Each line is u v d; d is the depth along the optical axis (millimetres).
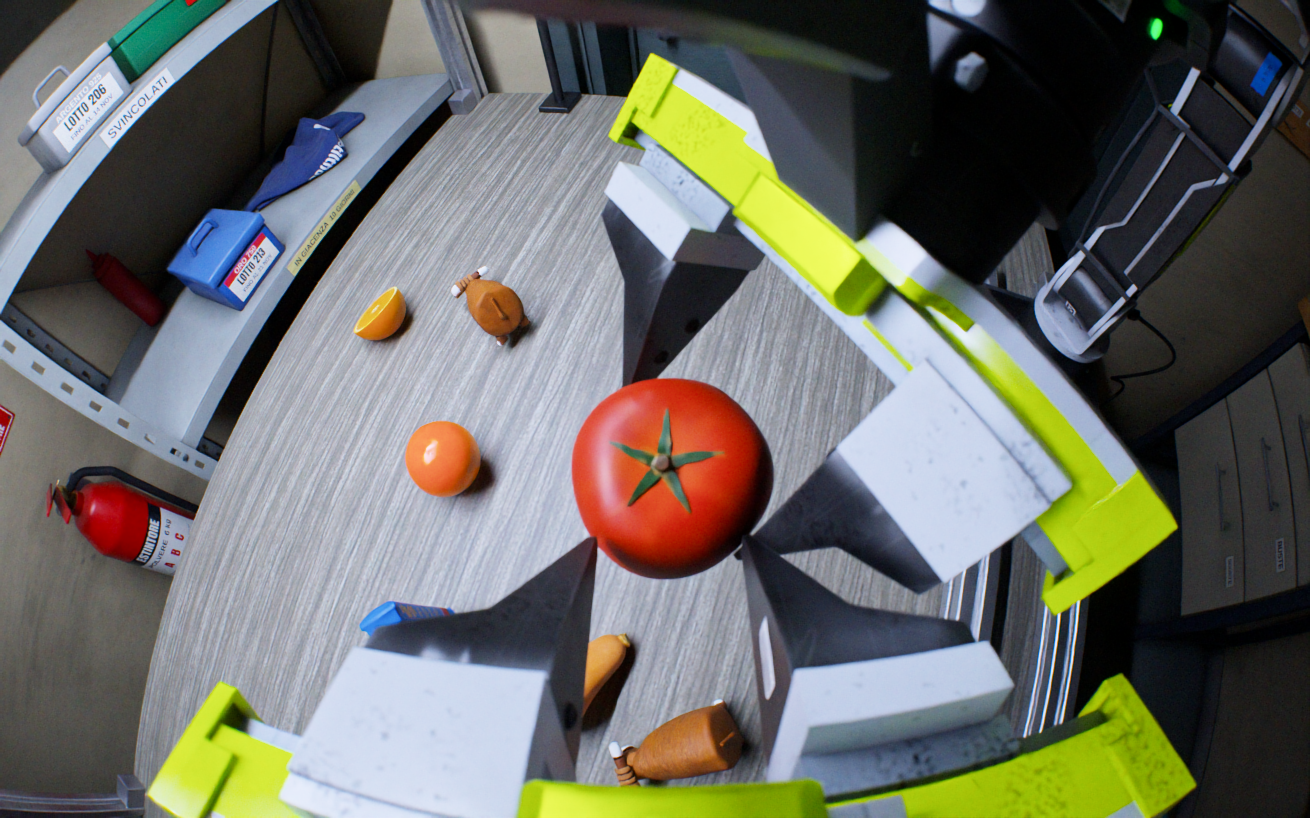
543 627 87
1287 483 519
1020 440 78
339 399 551
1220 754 640
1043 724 312
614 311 580
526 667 76
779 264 126
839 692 68
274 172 734
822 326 555
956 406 85
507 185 701
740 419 146
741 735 375
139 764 314
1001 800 52
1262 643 680
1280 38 209
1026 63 61
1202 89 148
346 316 611
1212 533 739
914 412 91
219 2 413
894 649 77
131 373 571
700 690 396
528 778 57
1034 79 62
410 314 601
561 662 84
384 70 906
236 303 580
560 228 648
